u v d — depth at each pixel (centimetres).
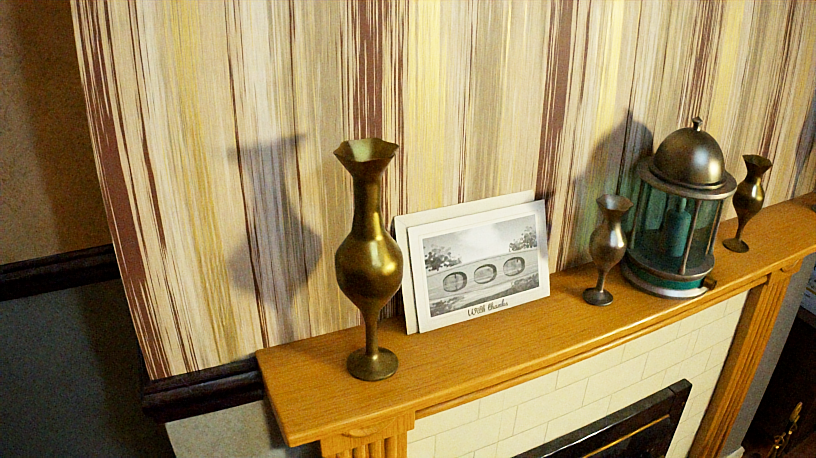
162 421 66.9
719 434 136.4
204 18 52.3
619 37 74.3
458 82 66.9
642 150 84.7
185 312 63.7
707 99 87.0
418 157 68.7
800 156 107.5
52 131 82.3
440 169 70.7
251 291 66.3
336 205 66.6
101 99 50.9
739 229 92.1
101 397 104.0
